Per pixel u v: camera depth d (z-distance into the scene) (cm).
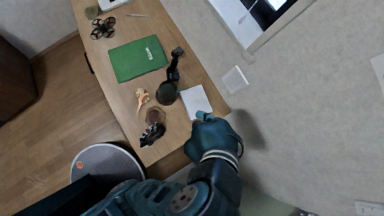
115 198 28.3
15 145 86.9
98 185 86.1
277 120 46.0
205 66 67.6
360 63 19.5
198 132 25.9
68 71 116.7
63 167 99.7
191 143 26.6
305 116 36.0
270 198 74.8
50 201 40.3
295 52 30.5
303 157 42.6
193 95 62.1
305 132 38.1
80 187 68.0
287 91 37.7
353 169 27.5
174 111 61.5
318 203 43.6
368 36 16.4
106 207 25.2
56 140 102.6
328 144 32.6
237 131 72.6
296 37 28.5
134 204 26.8
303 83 32.4
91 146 90.7
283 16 27.6
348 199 30.8
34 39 90.2
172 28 69.0
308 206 49.7
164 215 15.8
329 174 35.3
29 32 81.0
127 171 93.6
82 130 111.5
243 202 85.1
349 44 19.9
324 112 30.6
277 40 32.9
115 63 58.0
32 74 102.4
